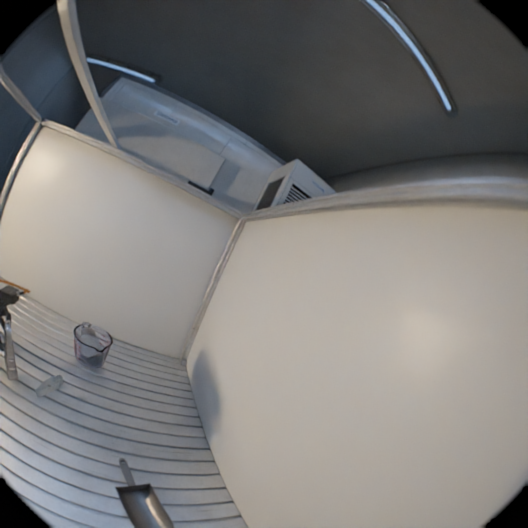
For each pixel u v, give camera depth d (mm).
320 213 488
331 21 532
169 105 980
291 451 262
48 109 966
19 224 435
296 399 317
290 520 160
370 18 406
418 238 253
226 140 1215
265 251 652
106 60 934
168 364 806
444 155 1081
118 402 437
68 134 473
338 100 1184
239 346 549
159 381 655
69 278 616
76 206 593
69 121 1570
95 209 641
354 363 266
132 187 705
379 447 167
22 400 158
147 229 767
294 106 1439
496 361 105
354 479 158
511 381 77
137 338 797
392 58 616
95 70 1087
